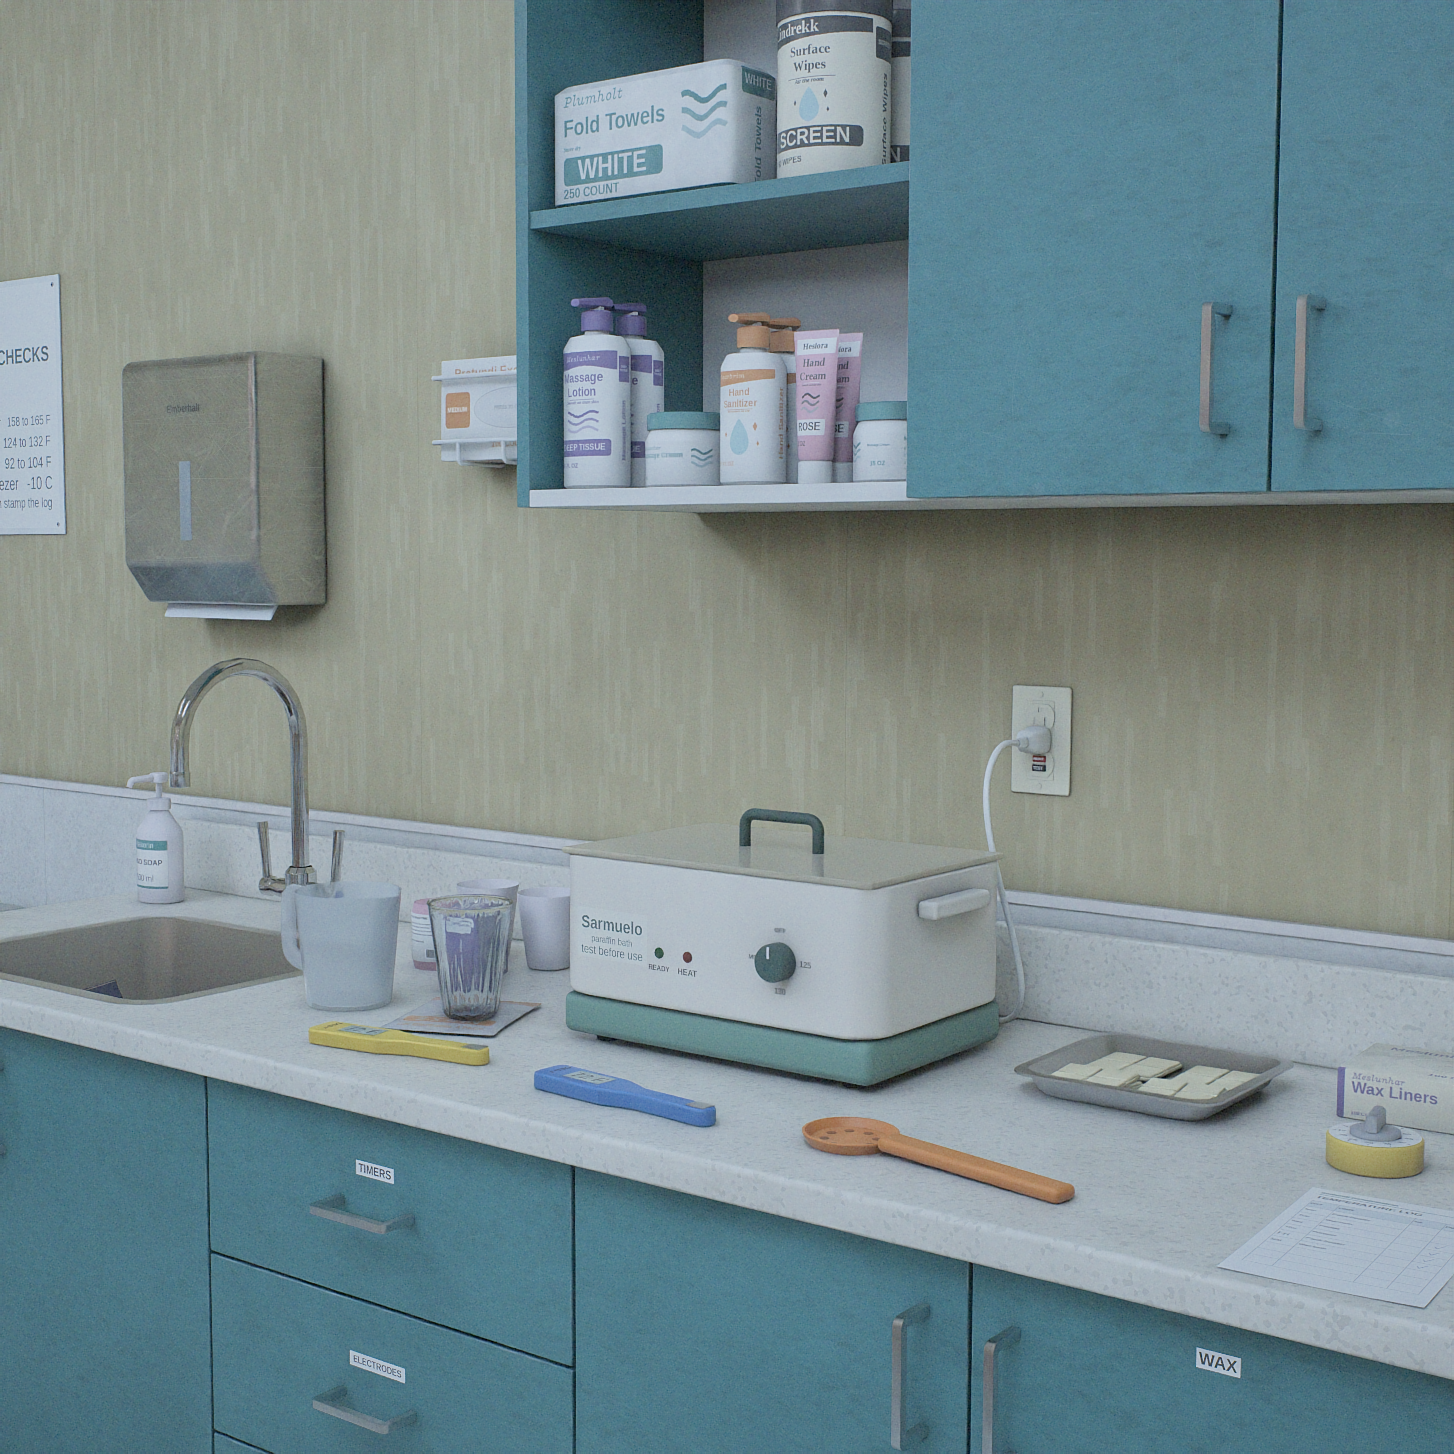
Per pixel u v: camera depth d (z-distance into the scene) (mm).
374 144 2711
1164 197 1691
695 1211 1694
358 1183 1945
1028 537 2158
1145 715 2090
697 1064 1961
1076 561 2126
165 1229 2133
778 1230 1642
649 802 2499
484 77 2584
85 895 3200
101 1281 2208
